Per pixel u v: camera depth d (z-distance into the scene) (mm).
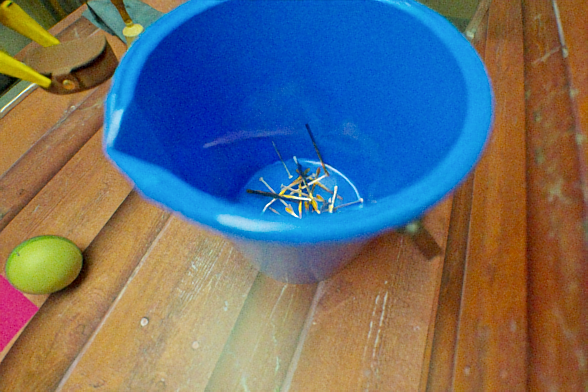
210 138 323
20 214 438
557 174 215
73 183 465
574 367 148
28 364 335
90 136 516
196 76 269
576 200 188
